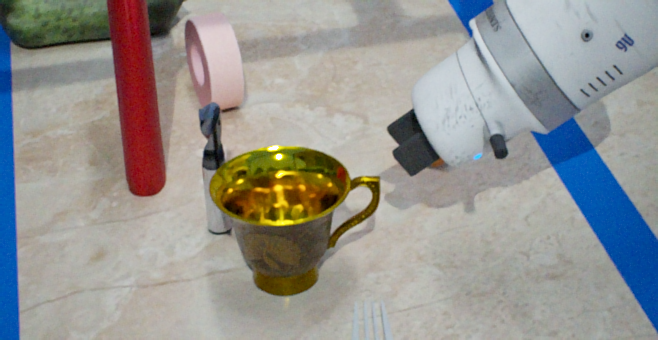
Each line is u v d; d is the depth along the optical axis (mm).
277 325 835
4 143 1018
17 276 884
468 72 794
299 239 824
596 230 903
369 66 1094
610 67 770
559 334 819
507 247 892
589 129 1006
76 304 859
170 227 923
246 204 866
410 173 824
